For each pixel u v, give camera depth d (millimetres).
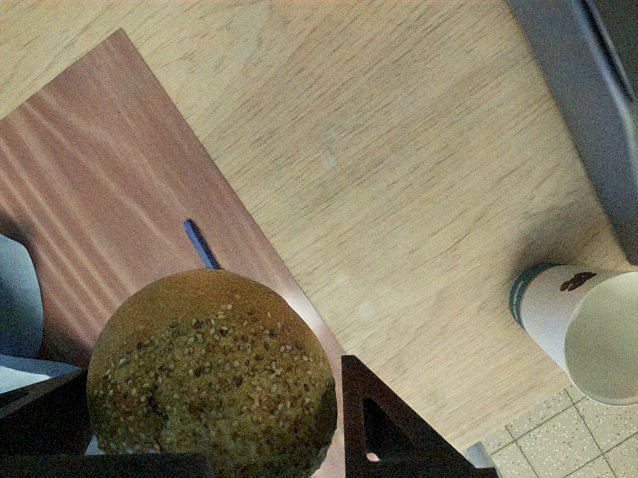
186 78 281
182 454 65
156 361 98
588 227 299
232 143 288
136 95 281
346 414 99
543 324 244
